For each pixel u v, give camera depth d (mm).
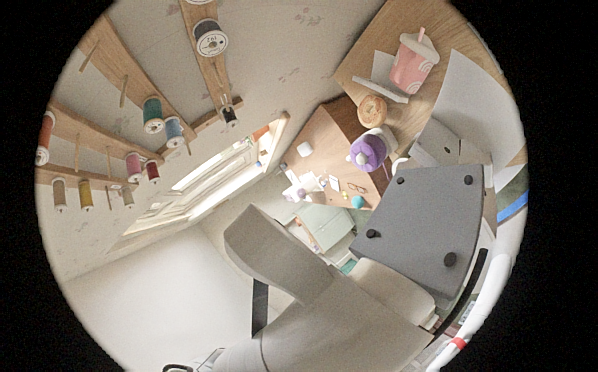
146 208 423
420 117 226
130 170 145
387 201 81
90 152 93
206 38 71
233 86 244
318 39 213
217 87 182
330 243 2499
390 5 85
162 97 127
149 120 106
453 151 67
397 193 78
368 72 272
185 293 1042
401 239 55
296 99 476
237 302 1731
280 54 221
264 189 2763
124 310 316
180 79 149
